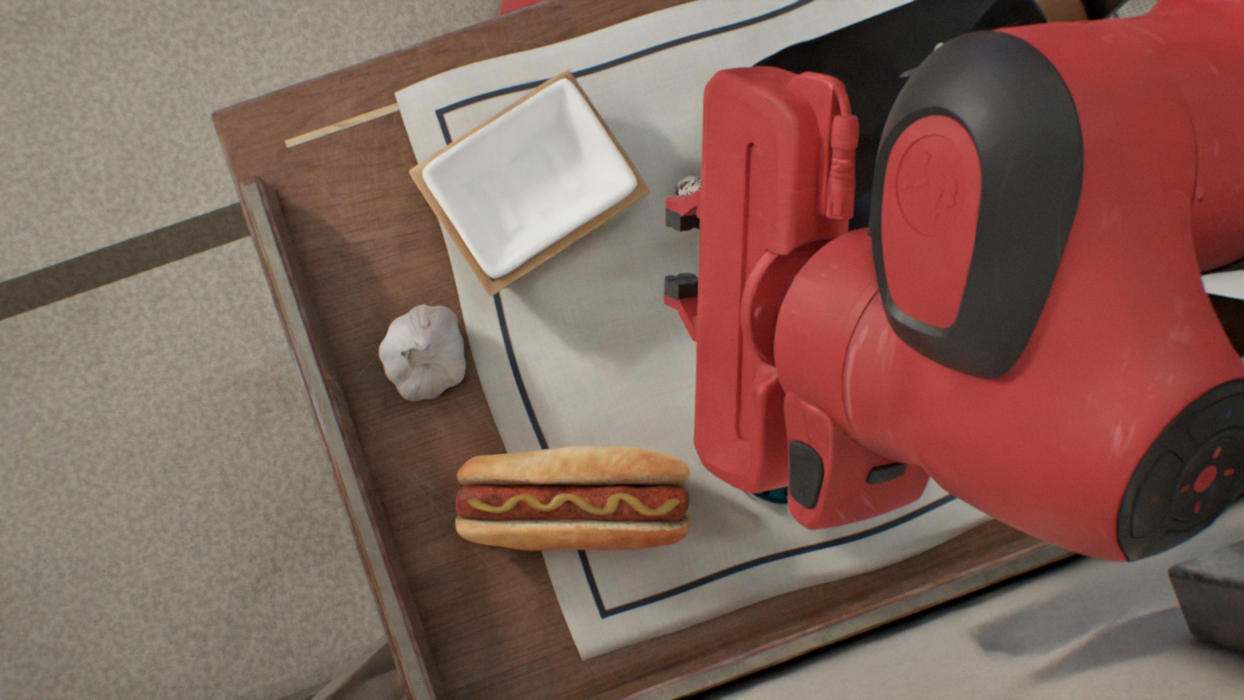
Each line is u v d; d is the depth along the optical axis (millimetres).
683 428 831
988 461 426
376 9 1747
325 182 838
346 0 1746
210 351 1701
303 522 1686
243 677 1668
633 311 837
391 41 1744
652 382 833
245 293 1709
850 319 485
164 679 1664
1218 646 543
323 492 1690
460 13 1750
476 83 846
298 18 1742
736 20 855
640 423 831
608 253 839
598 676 817
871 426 486
